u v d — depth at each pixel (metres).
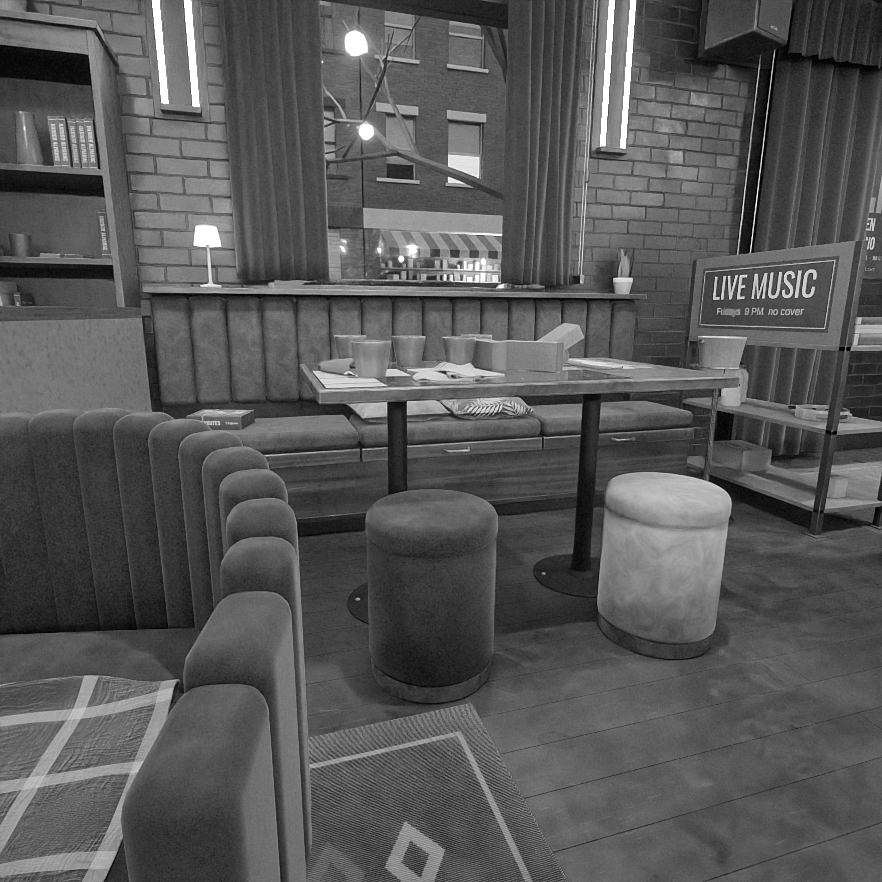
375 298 2.723
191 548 0.846
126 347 1.779
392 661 1.374
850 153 3.249
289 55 2.385
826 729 1.293
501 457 2.531
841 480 2.523
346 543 2.318
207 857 0.393
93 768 0.598
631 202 3.095
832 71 3.071
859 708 1.362
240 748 0.439
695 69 3.038
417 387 1.366
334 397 1.312
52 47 1.994
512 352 1.760
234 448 0.805
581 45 2.778
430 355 2.844
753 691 1.421
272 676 0.529
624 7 2.847
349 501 2.372
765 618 1.762
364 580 2.000
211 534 0.799
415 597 1.309
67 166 2.171
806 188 3.197
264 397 2.674
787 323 2.479
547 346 1.684
